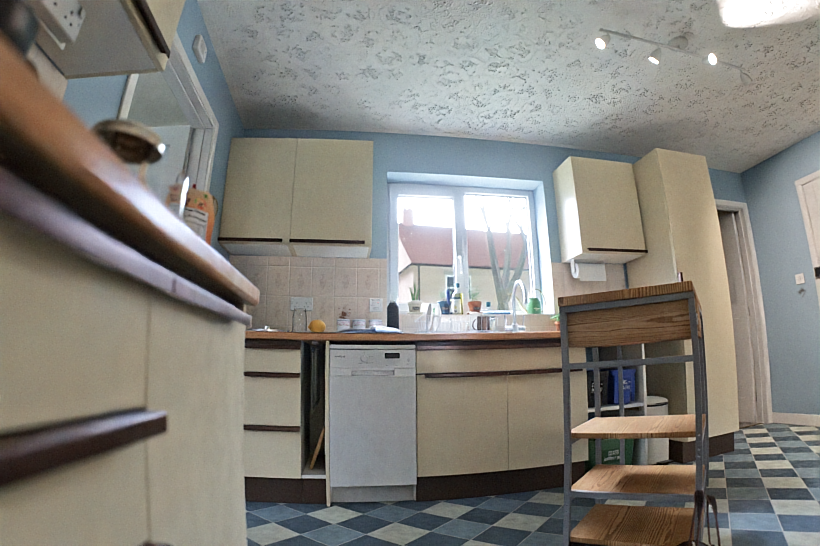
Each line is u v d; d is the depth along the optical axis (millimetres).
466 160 3287
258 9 1950
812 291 2915
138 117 2799
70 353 273
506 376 2371
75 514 254
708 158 3492
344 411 2190
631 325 1479
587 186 3039
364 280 2966
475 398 2312
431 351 2337
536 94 2739
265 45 2227
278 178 2727
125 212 331
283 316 2834
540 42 2236
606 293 1522
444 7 2002
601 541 1371
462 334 2356
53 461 209
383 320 2923
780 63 2132
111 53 881
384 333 2304
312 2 1939
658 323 1420
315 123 3086
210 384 634
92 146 263
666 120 2942
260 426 2099
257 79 2528
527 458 2273
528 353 2409
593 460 2387
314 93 2718
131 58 912
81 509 262
